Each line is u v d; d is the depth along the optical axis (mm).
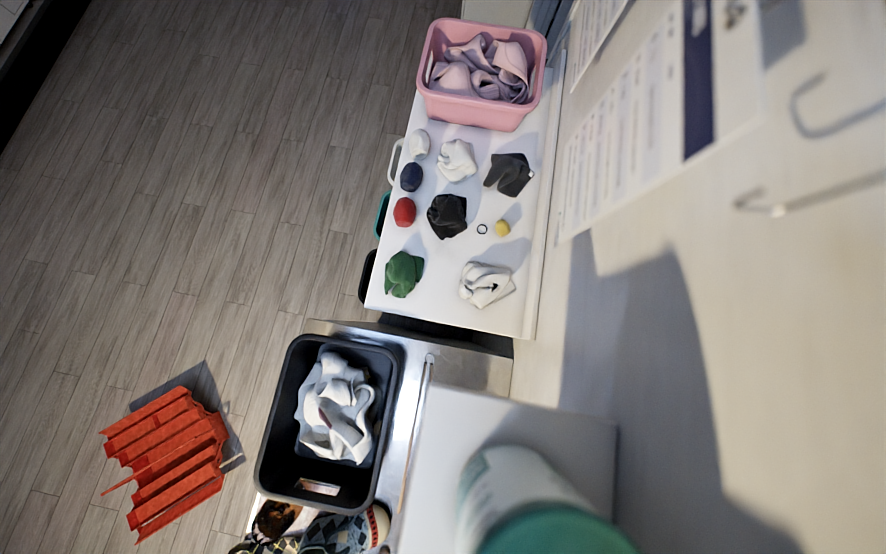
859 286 160
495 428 323
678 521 237
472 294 677
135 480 1408
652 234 330
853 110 177
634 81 325
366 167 1875
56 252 1755
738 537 194
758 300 209
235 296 1692
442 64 778
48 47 2023
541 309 626
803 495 166
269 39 2108
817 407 168
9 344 1636
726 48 211
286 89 2011
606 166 351
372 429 643
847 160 175
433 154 793
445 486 310
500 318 694
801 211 193
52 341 1639
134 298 1692
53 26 2027
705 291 251
